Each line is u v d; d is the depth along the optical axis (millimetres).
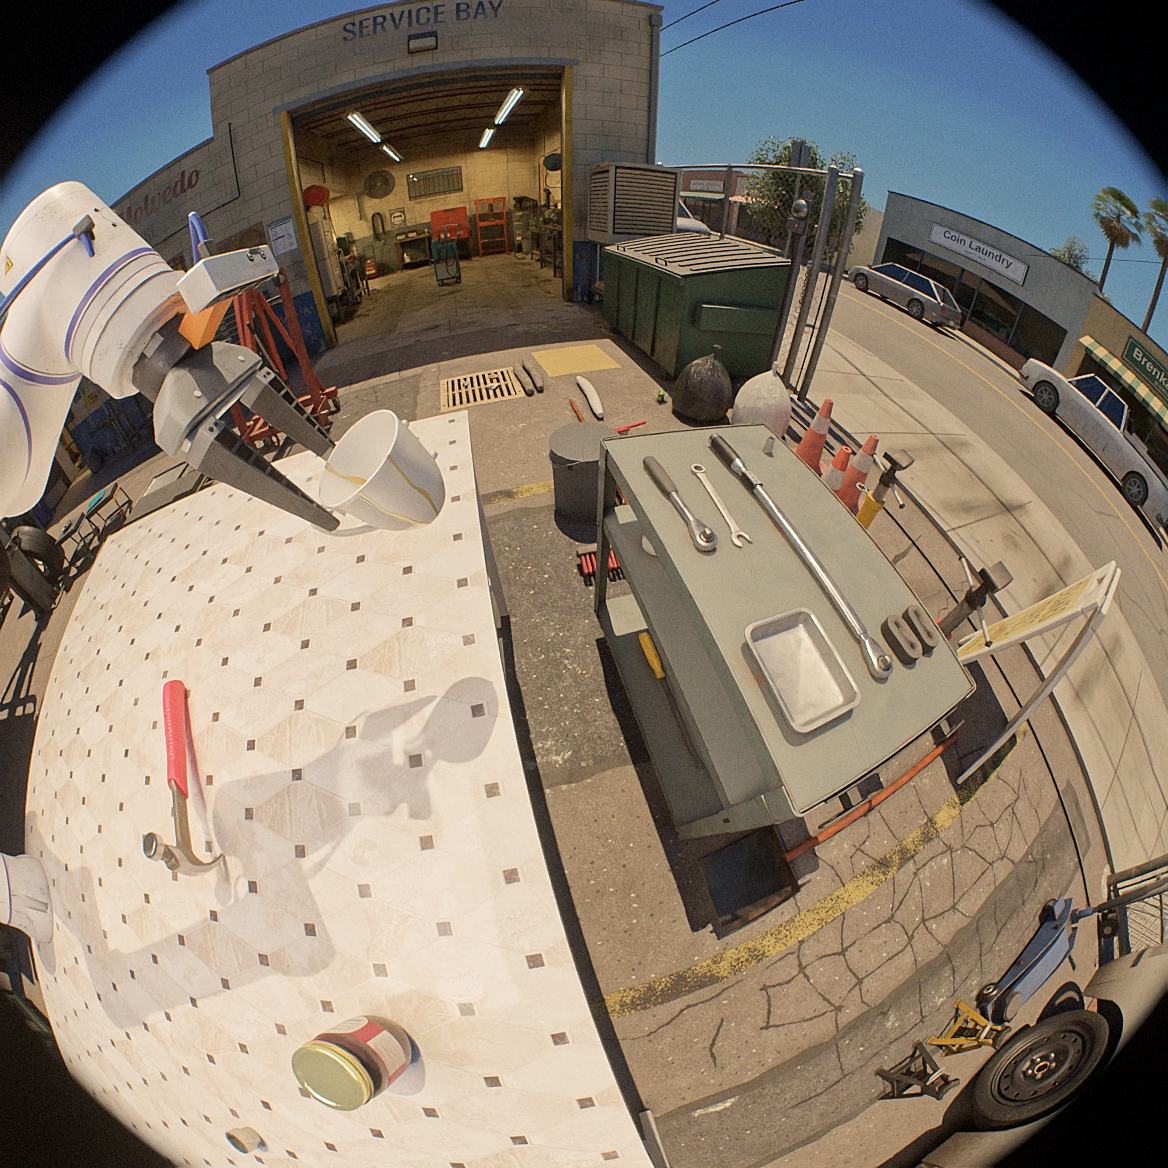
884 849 941
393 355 3365
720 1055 583
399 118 3755
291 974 231
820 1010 627
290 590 563
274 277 1528
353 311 4533
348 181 5396
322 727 431
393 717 448
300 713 440
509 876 344
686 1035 645
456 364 3069
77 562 1752
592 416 2444
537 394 2644
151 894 226
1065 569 1718
